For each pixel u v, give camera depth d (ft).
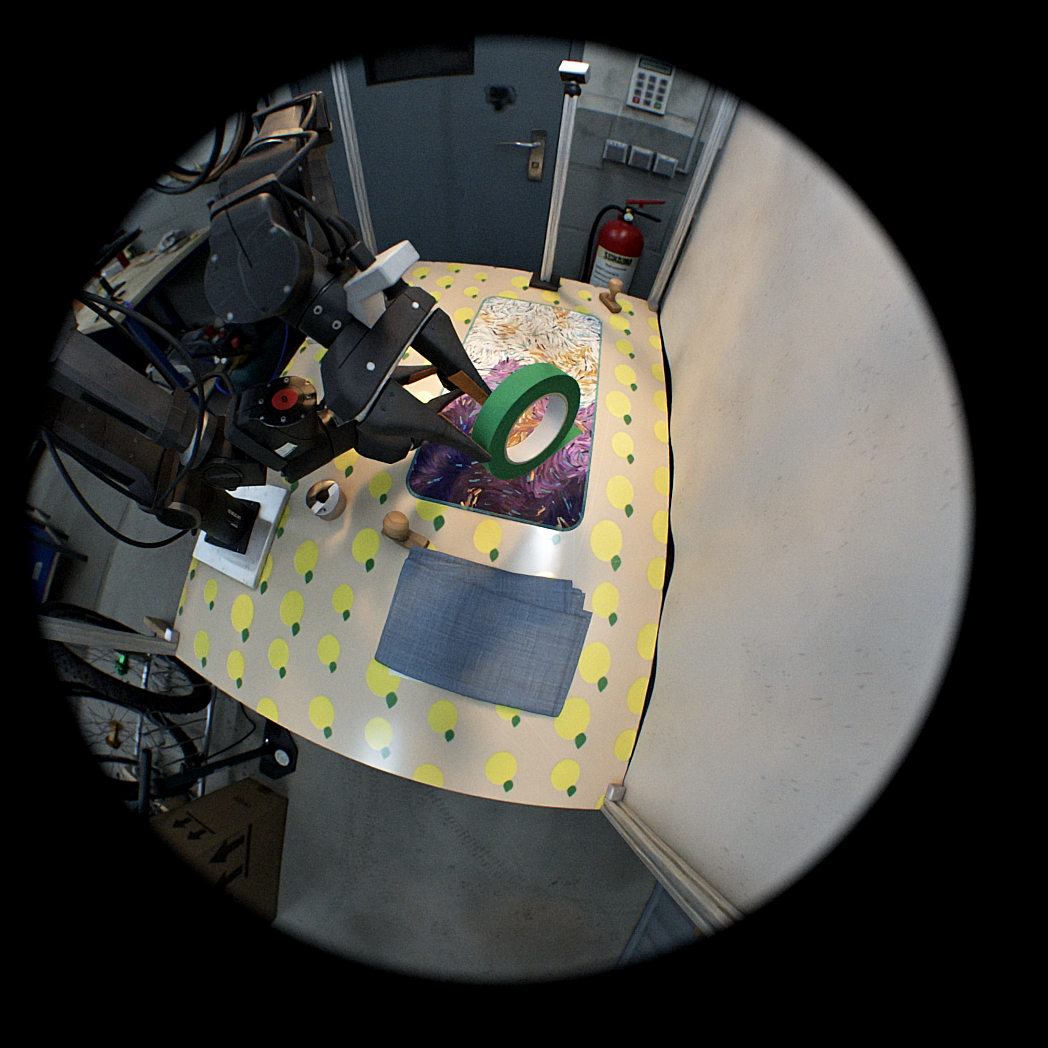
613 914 2.236
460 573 1.351
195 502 0.966
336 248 0.551
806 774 0.355
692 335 1.532
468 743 1.128
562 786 1.061
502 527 1.453
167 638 1.096
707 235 1.228
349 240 0.479
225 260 0.358
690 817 0.603
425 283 2.089
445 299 2.009
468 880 2.533
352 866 2.479
